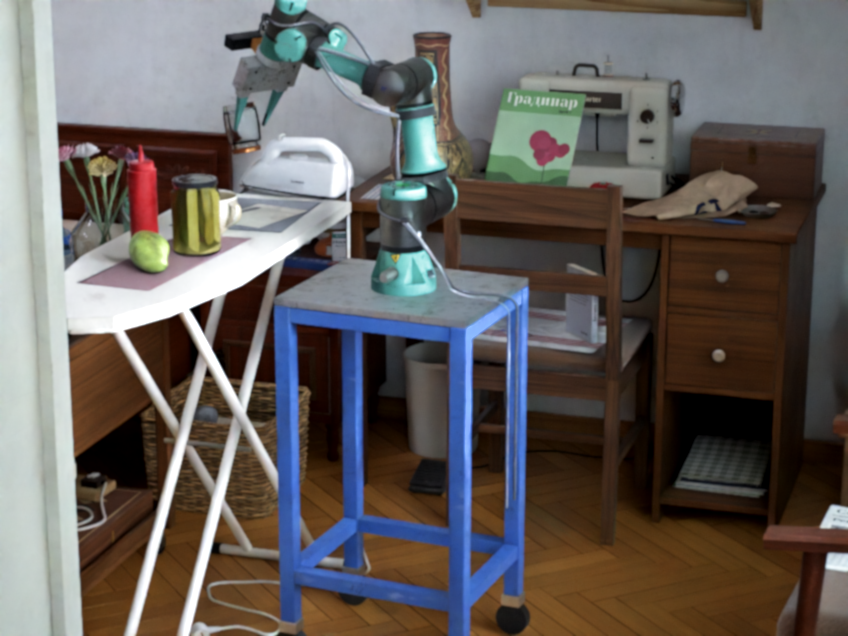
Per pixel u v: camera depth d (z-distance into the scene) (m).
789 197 4.872
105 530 4.414
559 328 4.848
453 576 3.930
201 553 4.029
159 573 4.576
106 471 5.196
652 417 5.376
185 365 5.306
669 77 5.117
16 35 1.351
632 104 4.833
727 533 4.802
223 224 4.036
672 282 4.690
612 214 4.481
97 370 4.226
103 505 4.543
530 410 5.477
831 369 5.194
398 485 5.103
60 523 1.451
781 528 3.308
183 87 5.529
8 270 1.368
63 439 1.443
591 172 4.865
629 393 5.378
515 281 4.042
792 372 4.844
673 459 4.983
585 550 4.702
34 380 1.417
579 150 5.044
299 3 4.050
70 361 4.101
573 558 4.658
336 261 5.169
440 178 4.016
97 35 5.565
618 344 4.589
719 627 4.304
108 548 4.437
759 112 5.072
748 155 4.868
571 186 4.506
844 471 4.856
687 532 4.808
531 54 5.209
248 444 4.816
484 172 5.124
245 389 4.168
